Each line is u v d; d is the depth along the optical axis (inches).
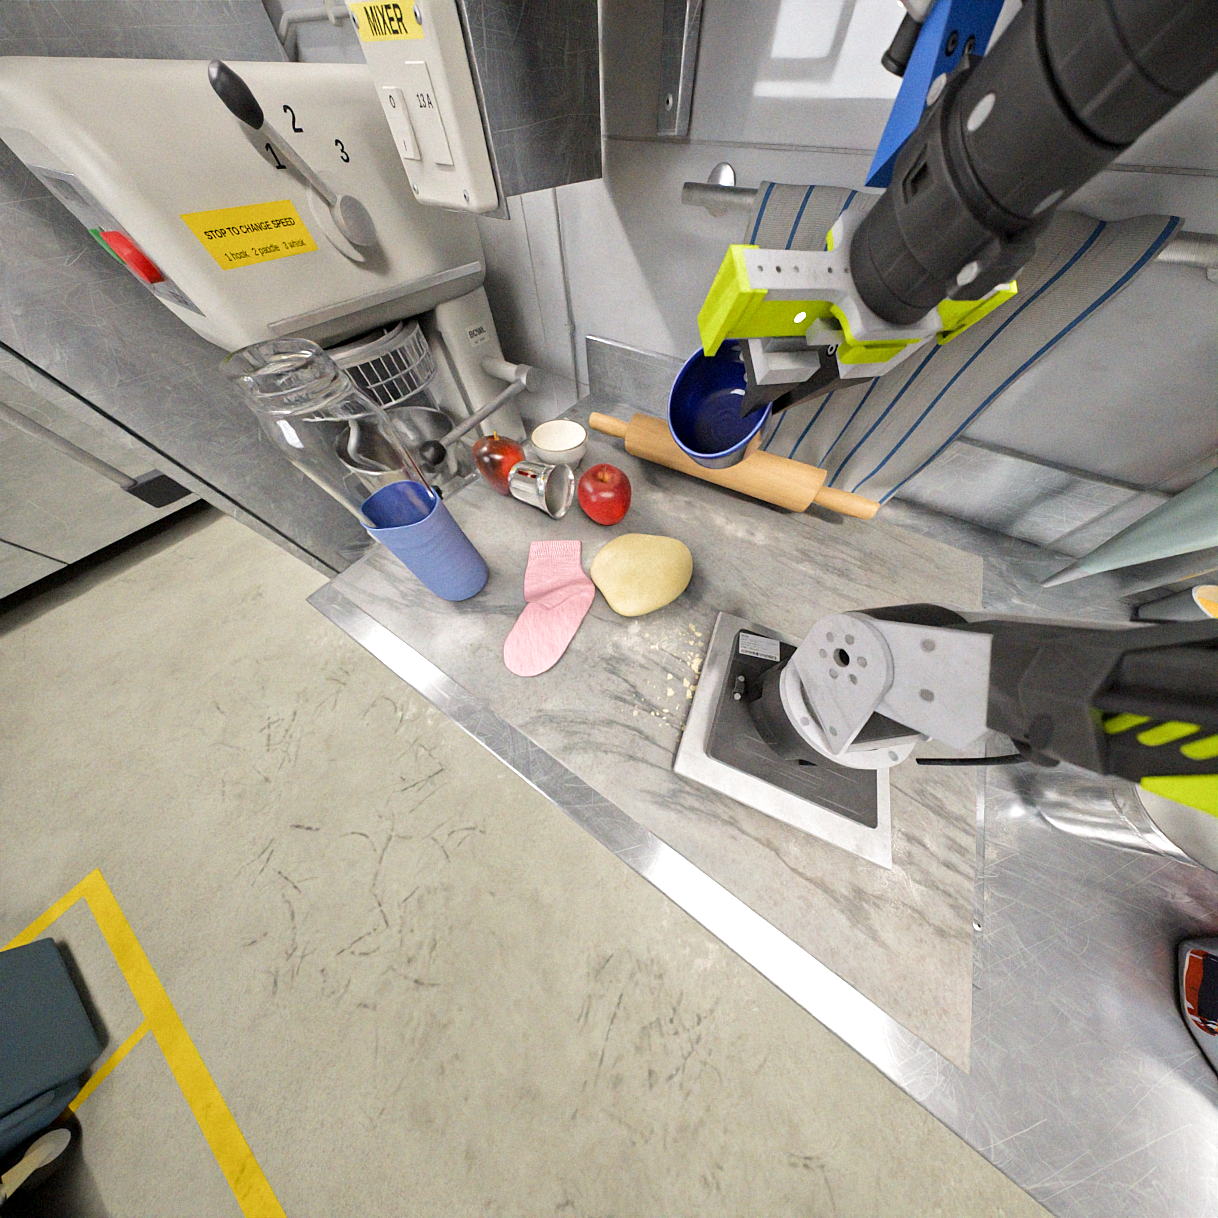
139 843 37.80
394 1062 29.42
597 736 11.24
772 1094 28.65
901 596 14.51
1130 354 11.99
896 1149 27.20
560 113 13.19
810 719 8.08
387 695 47.30
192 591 56.81
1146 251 9.37
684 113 12.96
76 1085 27.82
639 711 11.71
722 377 10.54
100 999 31.31
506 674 12.41
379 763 42.51
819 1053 29.90
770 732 9.58
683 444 9.87
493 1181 26.25
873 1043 8.17
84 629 52.65
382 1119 27.79
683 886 9.77
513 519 16.93
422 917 34.61
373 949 33.29
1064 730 3.46
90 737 43.92
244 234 12.31
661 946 33.58
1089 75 3.17
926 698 5.29
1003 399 14.55
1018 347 11.74
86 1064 28.11
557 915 34.78
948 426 14.27
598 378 24.42
